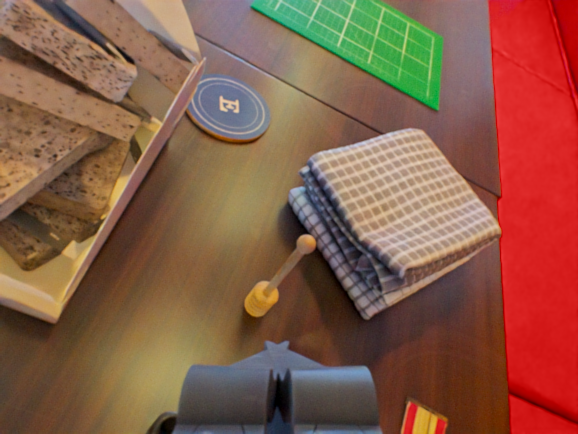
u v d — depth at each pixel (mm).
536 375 919
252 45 570
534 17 2144
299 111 536
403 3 821
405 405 381
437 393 400
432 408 390
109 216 244
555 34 2184
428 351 421
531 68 1798
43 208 326
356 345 394
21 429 271
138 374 312
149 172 406
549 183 1354
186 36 368
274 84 545
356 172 424
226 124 469
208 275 374
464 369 427
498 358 451
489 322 473
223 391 102
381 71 656
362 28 703
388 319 423
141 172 308
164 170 414
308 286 408
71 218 330
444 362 422
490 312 482
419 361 411
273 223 430
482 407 412
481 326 466
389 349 405
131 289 342
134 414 298
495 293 501
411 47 734
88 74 255
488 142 673
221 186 430
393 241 384
